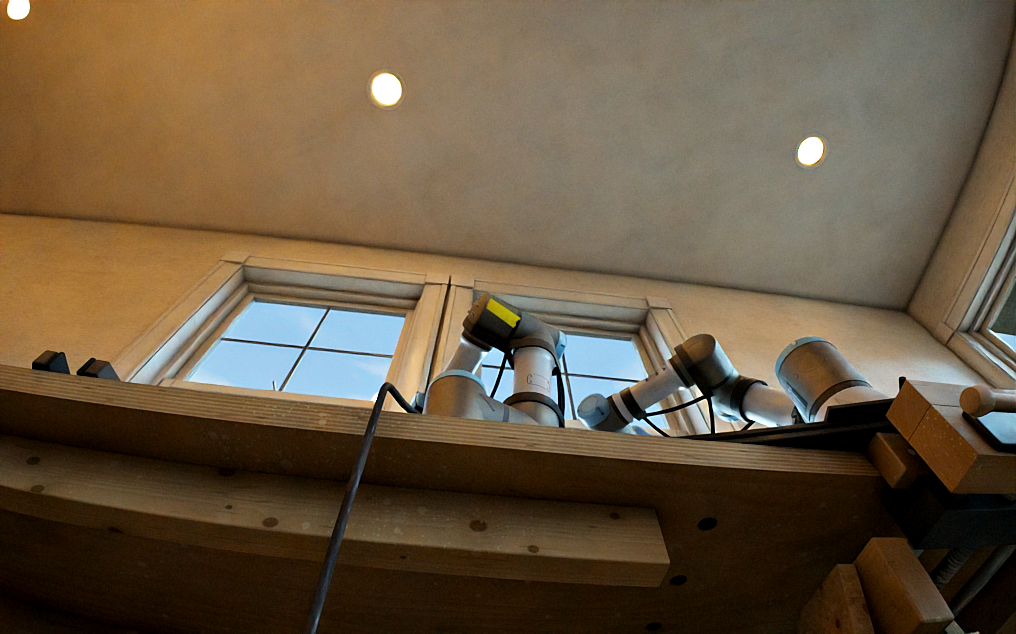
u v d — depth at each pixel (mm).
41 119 2440
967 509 430
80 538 551
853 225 2743
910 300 2973
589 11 2253
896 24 2222
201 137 2523
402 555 448
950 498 442
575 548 457
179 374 1889
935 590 392
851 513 519
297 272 2457
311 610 290
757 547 544
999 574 588
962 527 442
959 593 547
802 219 2732
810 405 648
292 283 2486
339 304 2481
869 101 2412
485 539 455
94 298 2045
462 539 452
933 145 2506
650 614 605
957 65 2293
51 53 2276
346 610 603
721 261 2861
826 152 2545
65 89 2372
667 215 2732
